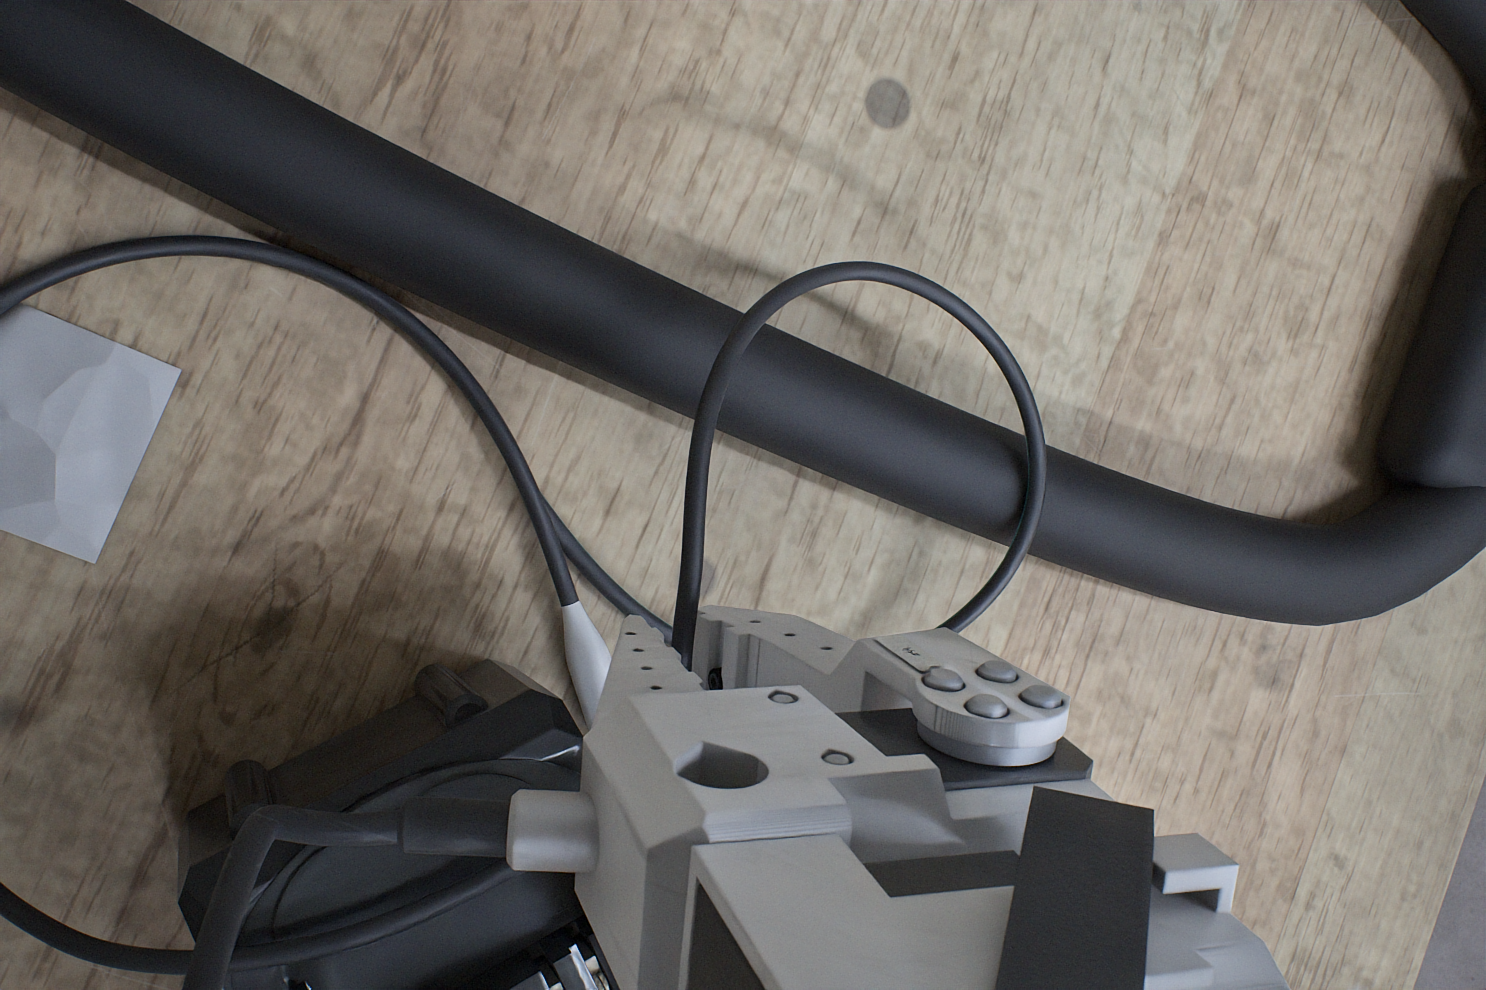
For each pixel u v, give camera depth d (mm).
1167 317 389
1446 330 398
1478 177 423
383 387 323
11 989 301
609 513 340
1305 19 401
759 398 325
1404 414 399
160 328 307
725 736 206
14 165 297
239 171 290
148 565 308
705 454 277
